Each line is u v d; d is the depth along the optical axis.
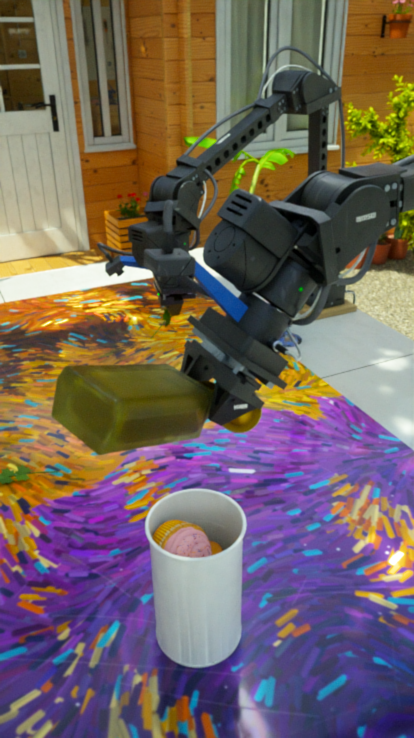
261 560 0.831
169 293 1.135
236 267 0.529
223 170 3.938
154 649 0.712
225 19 3.550
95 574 0.812
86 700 0.658
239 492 0.956
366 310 3.535
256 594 0.780
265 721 0.635
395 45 4.112
